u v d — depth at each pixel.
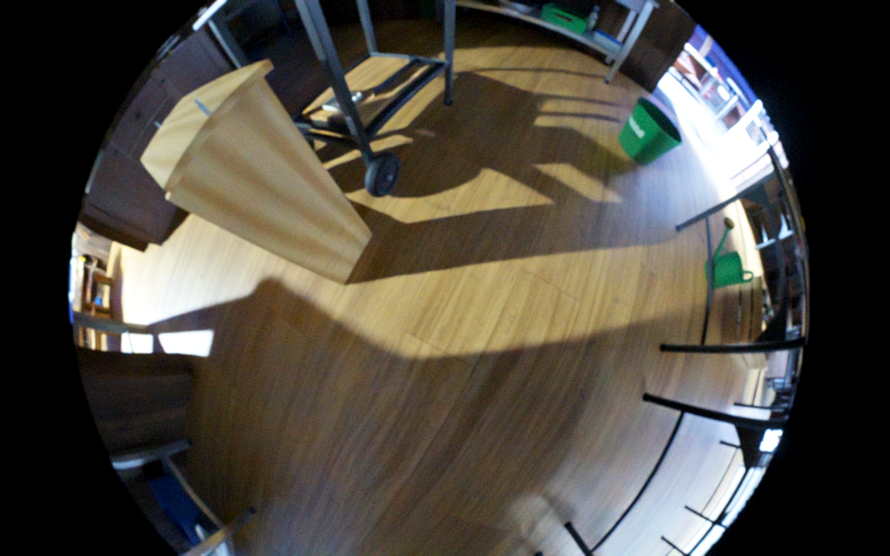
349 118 0.391
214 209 0.181
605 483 0.521
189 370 0.580
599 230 0.669
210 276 0.661
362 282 0.648
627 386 0.584
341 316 0.633
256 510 0.492
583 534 0.474
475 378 0.604
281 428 0.574
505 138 0.729
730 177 0.800
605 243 0.662
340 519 0.515
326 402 0.593
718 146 0.881
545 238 0.664
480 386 0.600
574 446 0.559
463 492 0.543
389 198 0.689
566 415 0.578
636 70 0.787
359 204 0.687
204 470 0.505
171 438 0.422
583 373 0.598
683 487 0.447
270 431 0.570
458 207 0.681
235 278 0.657
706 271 0.631
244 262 0.666
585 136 0.743
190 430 0.543
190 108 0.123
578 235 0.666
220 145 0.144
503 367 0.607
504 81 0.799
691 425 0.527
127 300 0.656
